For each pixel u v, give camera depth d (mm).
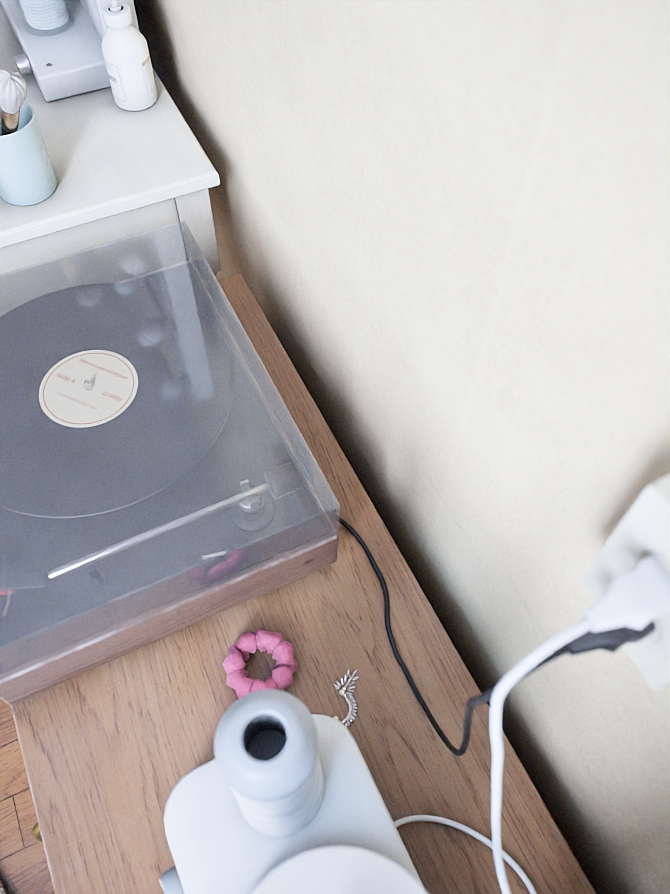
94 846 625
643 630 373
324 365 904
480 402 552
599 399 415
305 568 728
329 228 713
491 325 495
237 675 682
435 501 717
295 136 707
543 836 633
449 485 670
